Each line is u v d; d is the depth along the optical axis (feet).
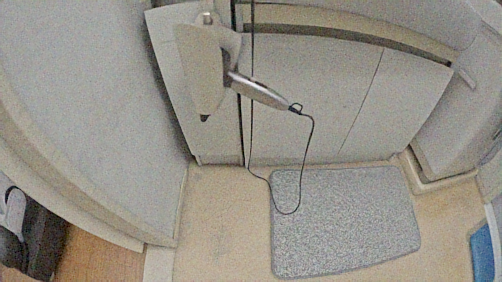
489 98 0.883
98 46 0.864
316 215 2.211
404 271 1.534
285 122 1.927
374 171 2.550
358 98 1.656
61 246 1.721
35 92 0.462
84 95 0.811
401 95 1.577
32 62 0.410
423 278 1.367
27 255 1.013
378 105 1.705
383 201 2.228
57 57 0.562
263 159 2.607
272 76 1.520
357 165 2.677
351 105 1.728
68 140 0.701
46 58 0.491
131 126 1.336
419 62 1.251
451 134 1.618
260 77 1.529
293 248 1.959
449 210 1.903
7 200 1.027
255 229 2.161
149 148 1.628
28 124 0.423
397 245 1.777
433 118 1.981
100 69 0.924
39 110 0.499
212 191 2.505
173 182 2.156
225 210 2.329
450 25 0.717
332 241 1.972
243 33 1.336
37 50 0.421
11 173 0.479
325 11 1.083
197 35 0.827
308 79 1.530
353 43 1.239
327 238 2.005
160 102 1.852
